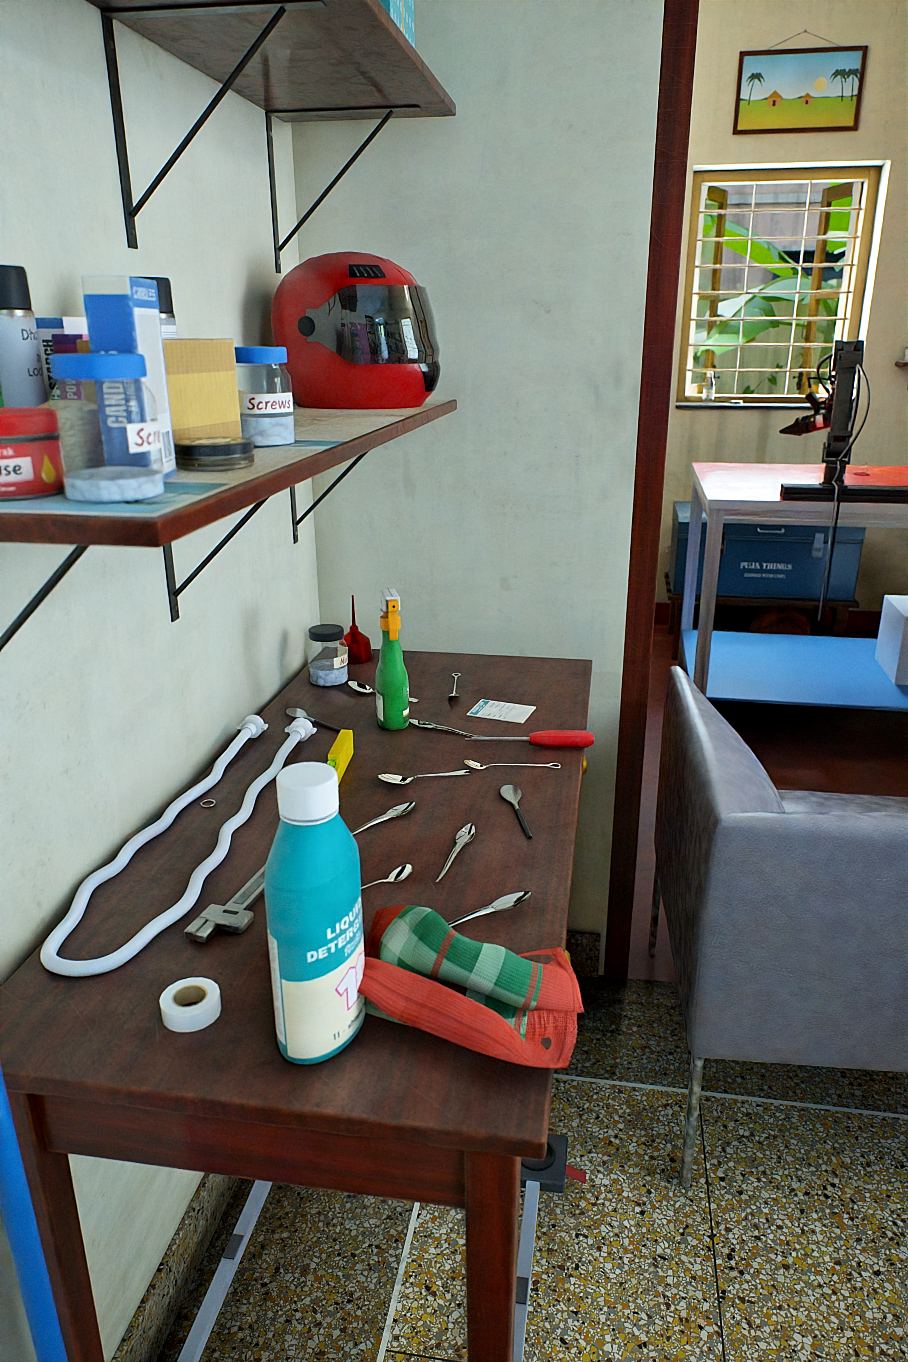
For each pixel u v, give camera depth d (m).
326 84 1.361
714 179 4.154
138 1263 1.307
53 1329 0.771
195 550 1.362
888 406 4.239
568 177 1.605
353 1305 1.430
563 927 1.022
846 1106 1.795
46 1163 0.907
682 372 4.452
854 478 3.287
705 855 1.405
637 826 2.016
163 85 1.196
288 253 1.668
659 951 2.246
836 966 1.411
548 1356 1.359
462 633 1.925
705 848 1.410
